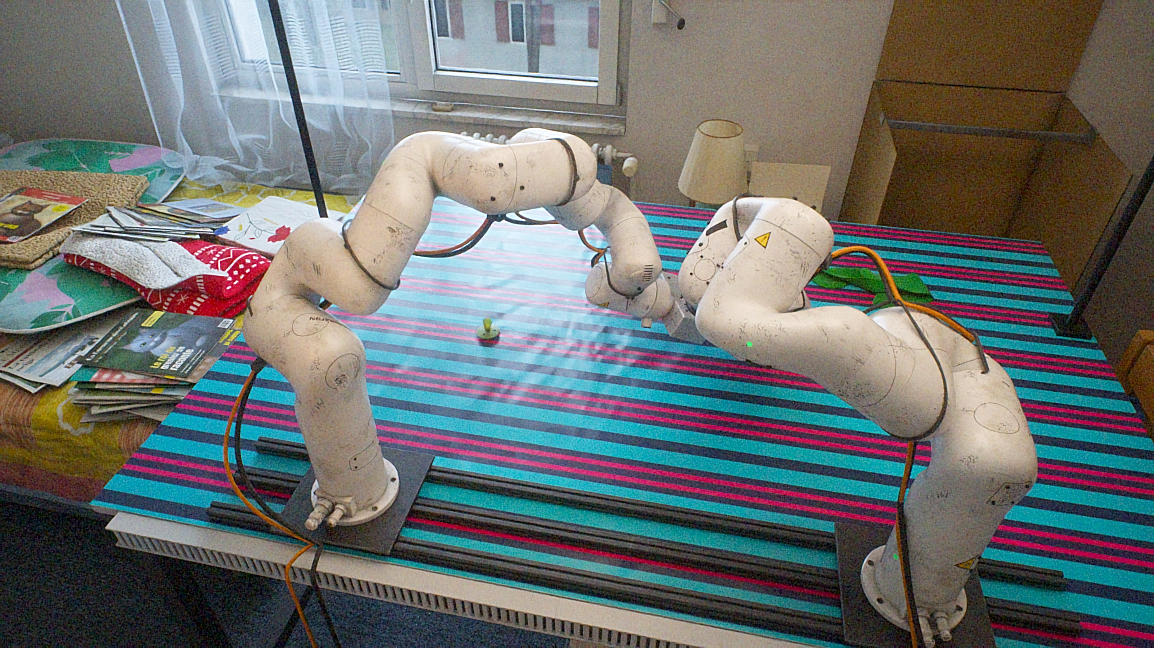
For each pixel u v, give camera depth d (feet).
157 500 3.625
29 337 6.301
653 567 3.313
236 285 6.581
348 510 3.364
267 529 3.473
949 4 6.378
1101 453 3.829
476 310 4.835
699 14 6.985
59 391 5.849
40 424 5.733
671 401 4.152
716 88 7.370
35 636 6.038
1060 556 3.345
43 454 5.919
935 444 2.597
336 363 2.874
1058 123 6.635
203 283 6.338
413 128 8.402
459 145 2.997
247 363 4.431
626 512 3.518
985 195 7.293
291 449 3.795
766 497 3.617
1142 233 7.304
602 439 3.927
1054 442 3.891
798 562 3.328
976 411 2.528
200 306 6.363
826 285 5.014
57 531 6.849
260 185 8.596
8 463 6.102
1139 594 3.193
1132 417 4.032
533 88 7.968
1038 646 3.012
